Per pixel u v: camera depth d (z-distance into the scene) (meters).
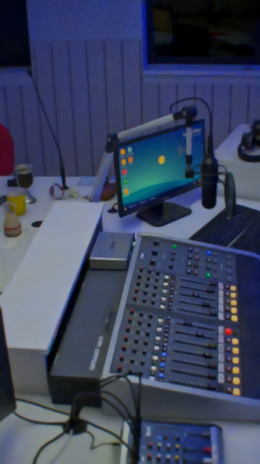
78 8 3.713
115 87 3.927
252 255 2.203
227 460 1.405
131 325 1.734
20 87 4.003
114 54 3.826
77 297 2.000
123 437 1.407
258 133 3.002
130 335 1.692
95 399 1.574
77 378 1.654
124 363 1.582
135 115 4.001
